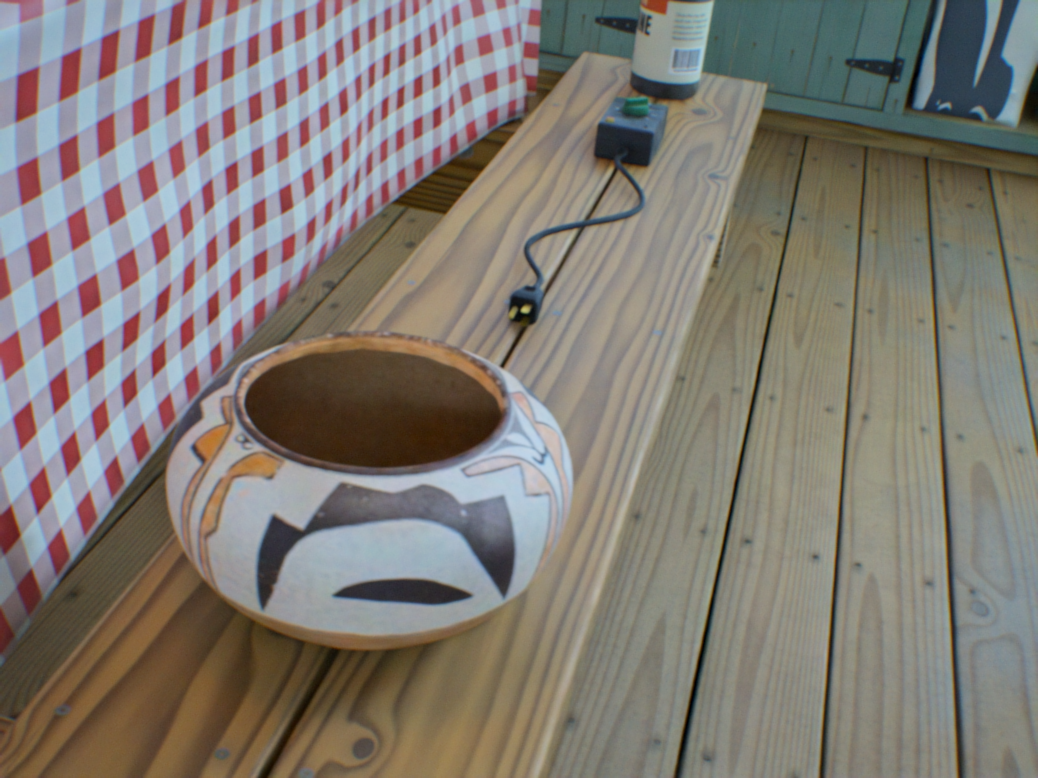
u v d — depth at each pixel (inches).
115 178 37.14
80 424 37.15
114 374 38.85
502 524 29.54
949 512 72.81
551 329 47.89
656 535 67.90
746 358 86.22
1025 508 73.93
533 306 47.53
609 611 62.15
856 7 119.83
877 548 69.01
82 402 37.15
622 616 61.93
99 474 38.38
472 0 67.51
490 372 33.16
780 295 95.43
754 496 72.07
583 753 54.03
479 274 51.31
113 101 36.21
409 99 61.89
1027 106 130.40
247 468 29.21
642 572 65.05
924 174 122.37
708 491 72.00
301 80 48.77
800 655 60.88
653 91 73.75
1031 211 116.72
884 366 87.35
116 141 36.89
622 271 53.00
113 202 37.16
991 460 78.15
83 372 36.92
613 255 54.30
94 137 35.66
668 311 50.23
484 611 30.41
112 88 35.96
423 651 32.17
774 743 55.73
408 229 98.70
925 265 103.25
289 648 31.74
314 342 33.72
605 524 37.62
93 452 38.03
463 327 47.28
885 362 87.87
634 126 63.44
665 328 48.94
